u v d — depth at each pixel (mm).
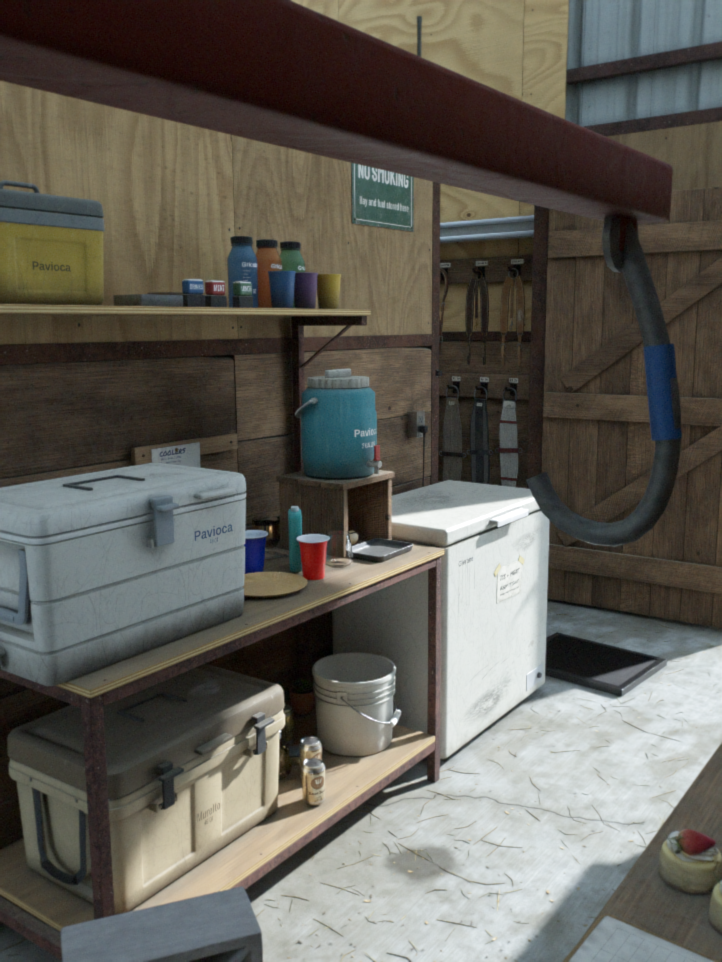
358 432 2760
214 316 2808
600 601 4779
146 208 2554
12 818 2393
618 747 3255
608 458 4639
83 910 2108
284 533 2888
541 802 2887
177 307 2259
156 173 2571
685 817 1320
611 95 4601
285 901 2403
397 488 3751
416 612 3052
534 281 4752
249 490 3015
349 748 2829
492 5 4836
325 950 2215
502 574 3306
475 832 2720
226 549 2155
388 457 3673
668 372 382
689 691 3743
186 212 2675
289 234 3053
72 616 1815
